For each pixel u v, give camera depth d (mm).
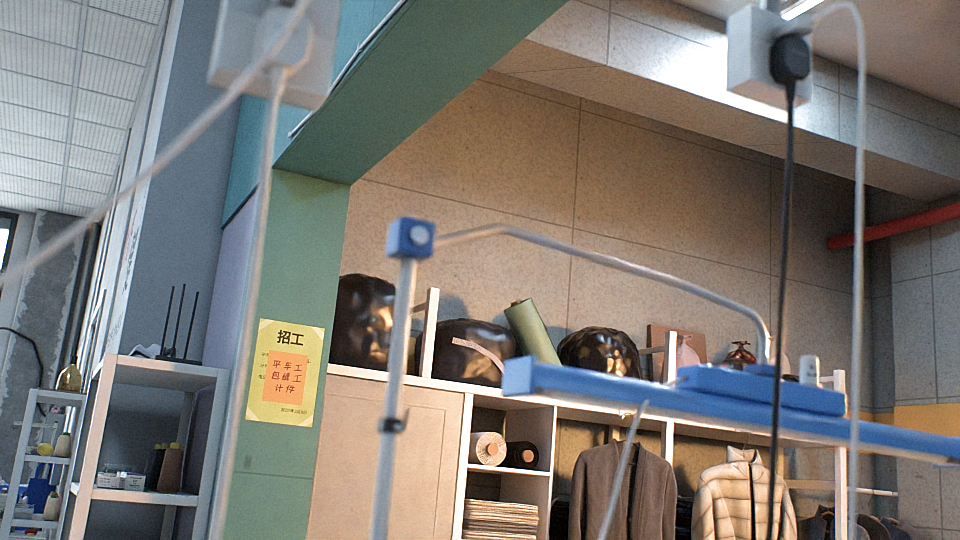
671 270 4470
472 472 3807
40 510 6378
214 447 2681
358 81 2143
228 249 3322
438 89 2146
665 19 3646
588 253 920
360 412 3182
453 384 3354
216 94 3633
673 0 3679
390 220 3863
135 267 3372
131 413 3271
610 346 3756
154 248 3415
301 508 2634
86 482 2516
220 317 3198
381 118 2344
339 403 3155
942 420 4281
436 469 3264
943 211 4335
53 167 7519
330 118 2374
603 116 4468
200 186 3535
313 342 2743
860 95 835
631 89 3647
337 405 3151
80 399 4153
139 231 3436
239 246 3113
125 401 3270
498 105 4212
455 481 3287
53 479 6144
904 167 4170
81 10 4863
